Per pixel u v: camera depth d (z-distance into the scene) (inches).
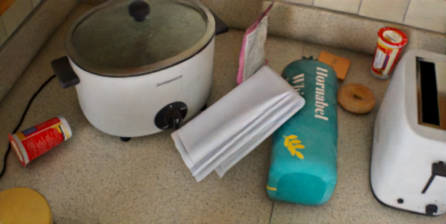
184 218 31.92
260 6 44.57
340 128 38.37
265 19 39.10
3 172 33.47
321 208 32.89
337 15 43.17
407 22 42.27
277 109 32.53
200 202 32.89
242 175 34.70
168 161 35.30
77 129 37.07
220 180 34.30
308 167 29.67
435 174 27.62
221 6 45.63
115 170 34.46
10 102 38.79
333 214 32.56
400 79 32.34
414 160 28.94
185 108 36.10
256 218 32.16
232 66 43.19
